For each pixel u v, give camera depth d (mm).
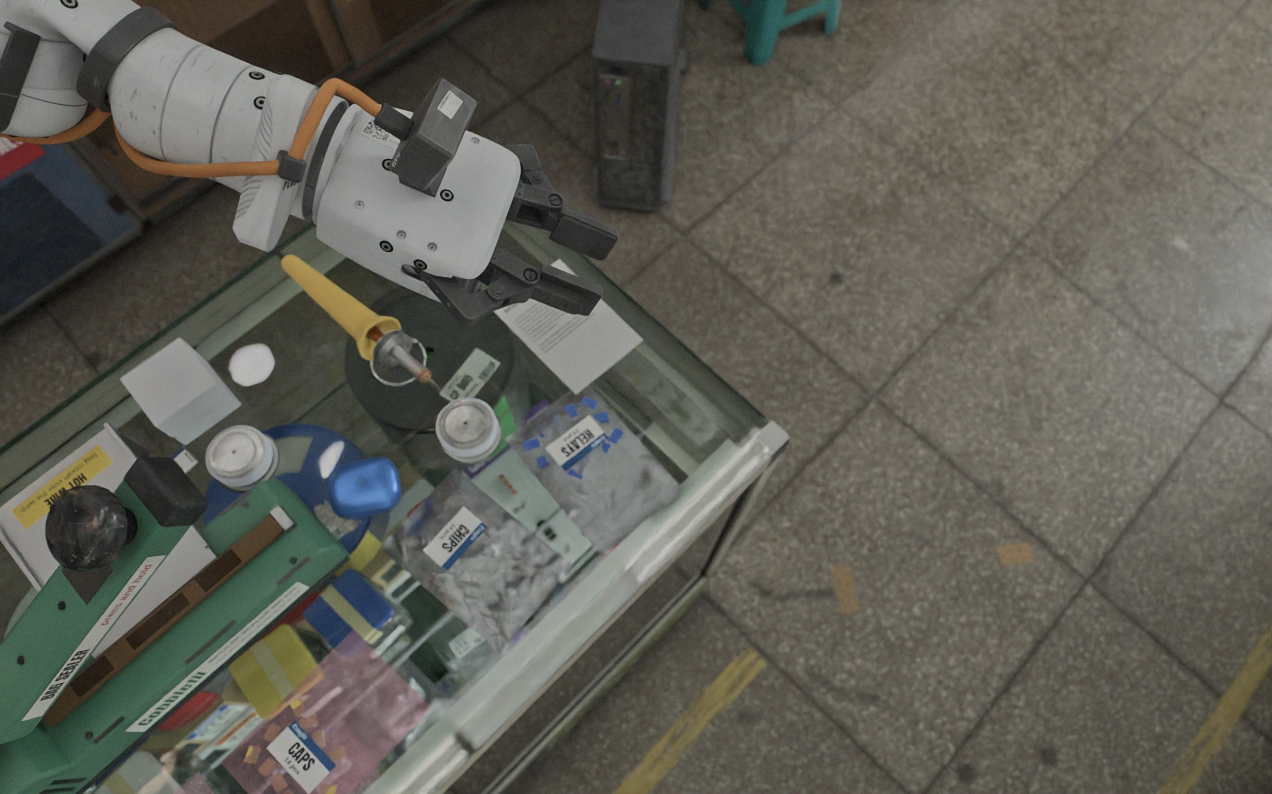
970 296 1915
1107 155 2095
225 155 431
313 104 391
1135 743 1562
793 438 1761
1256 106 2188
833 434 1769
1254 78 2227
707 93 2101
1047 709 1578
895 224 1979
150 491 482
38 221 1598
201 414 693
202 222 1889
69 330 1773
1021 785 1525
